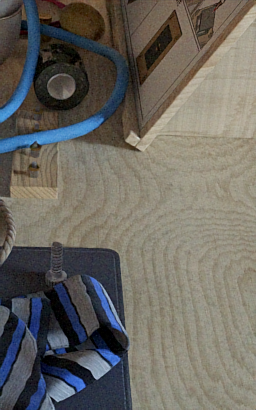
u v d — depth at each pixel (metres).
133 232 0.687
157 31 0.896
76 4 0.976
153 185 0.748
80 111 0.853
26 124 0.798
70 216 0.699
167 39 0.857
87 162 0.772
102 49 0.929
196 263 0.660
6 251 0.638
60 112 0.848
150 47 0.890
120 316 0.597
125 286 0.630
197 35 0.792
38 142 0.757
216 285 0.639
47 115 0.815
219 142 0.821
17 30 0.891
